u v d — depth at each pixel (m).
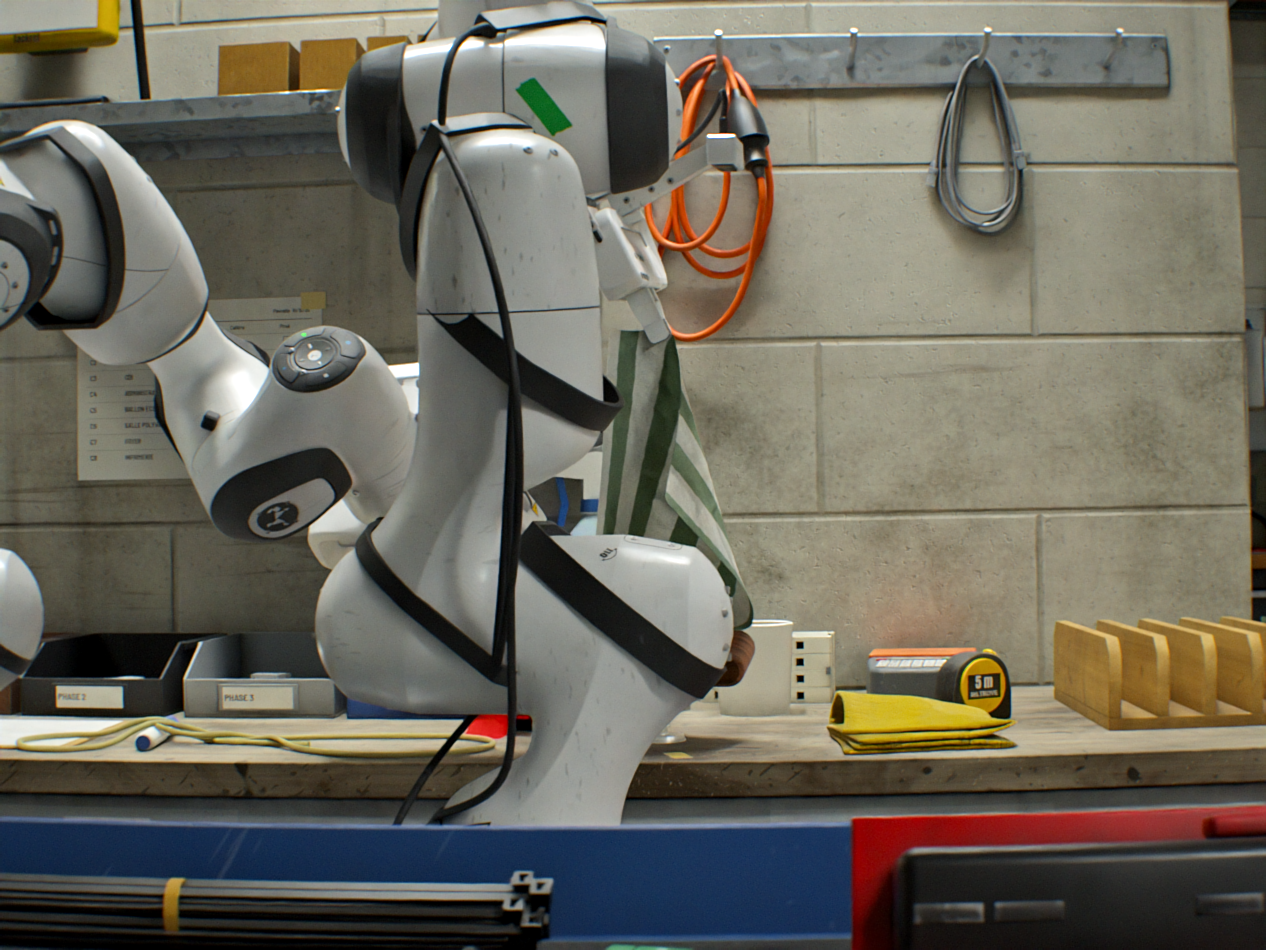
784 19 2.171
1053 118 2.152
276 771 1.584
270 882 0.539
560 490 2.084
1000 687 1.808
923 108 2.161
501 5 1.221
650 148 1.176
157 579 2.199
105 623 2.201
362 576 1.139
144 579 2.200
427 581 1.118
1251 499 2.189
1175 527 2.137
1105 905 0.431
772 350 2.165
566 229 1.105
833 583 2.157
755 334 2.167
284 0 2.203
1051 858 0.435
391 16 2.195
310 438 1.423
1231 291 2.138
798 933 0.553
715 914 0.554
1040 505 2.146
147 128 2.127
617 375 1.661
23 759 1.597
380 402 1.434
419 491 1.126
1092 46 2.145
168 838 0.563
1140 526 2.140
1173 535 2.137
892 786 1.557
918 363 2.156
